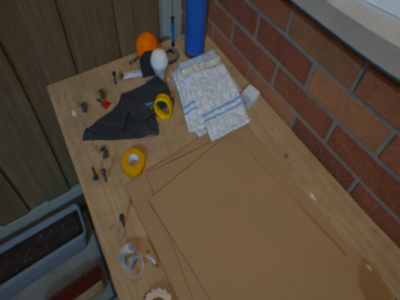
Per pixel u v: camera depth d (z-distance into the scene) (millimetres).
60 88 881
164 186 690
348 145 706
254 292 571
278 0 754
